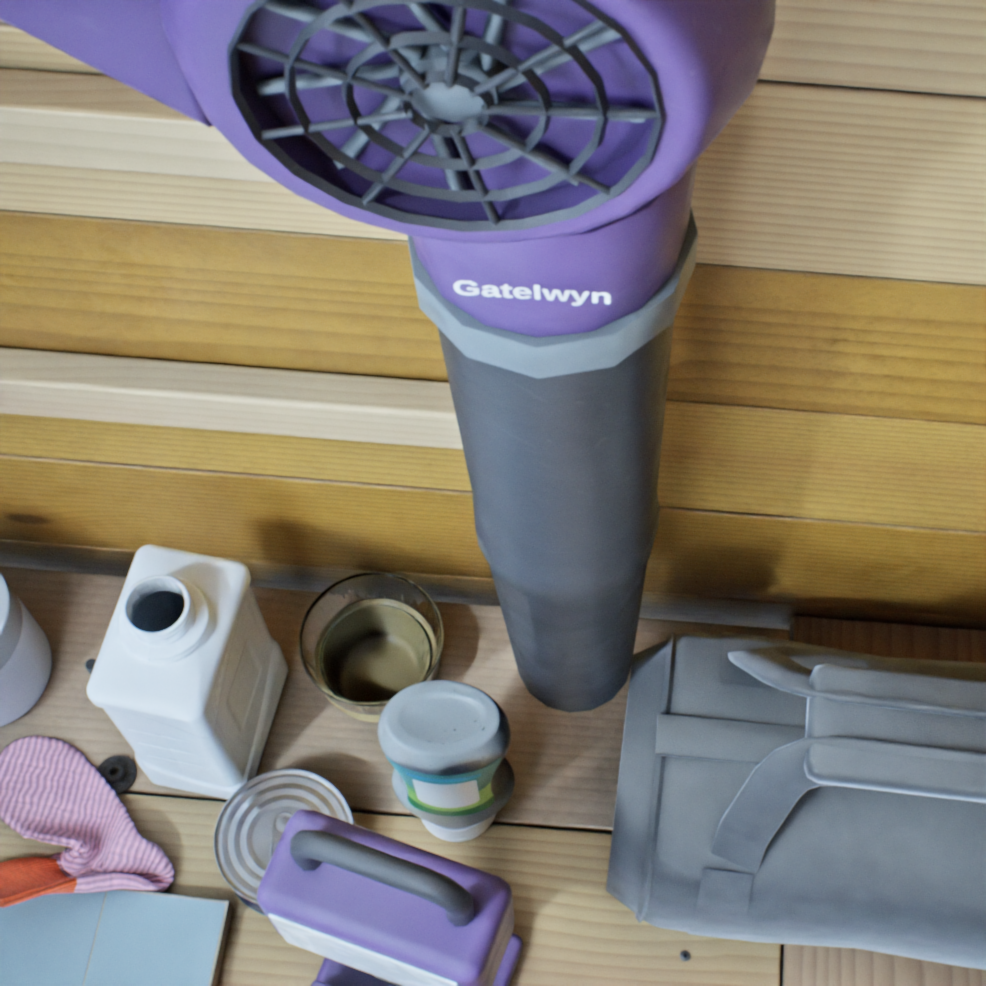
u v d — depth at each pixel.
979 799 0.891
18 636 1.055
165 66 0.508
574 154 0.514
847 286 0.807
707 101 0.472
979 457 0.949
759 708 0.968
